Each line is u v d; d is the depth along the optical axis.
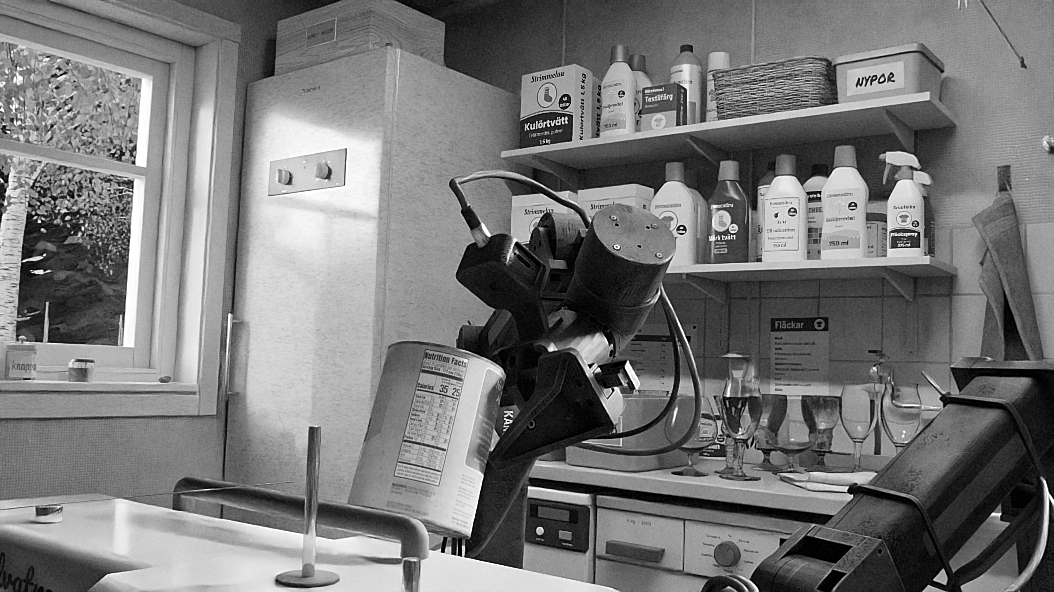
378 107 2.345
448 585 0.320
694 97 2.425
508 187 2.709
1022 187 2.006
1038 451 0.595
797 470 2.042
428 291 2.441
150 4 2.467
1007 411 0.585
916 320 2.109
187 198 2.679
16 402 2.185
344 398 2.338
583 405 0.594
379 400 0.556
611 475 1.870
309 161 2.492
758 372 2.340
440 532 0.571
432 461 0.529
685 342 0.729
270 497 0.410
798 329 2.292
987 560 0.539
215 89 2.638
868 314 2.192
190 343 2.612
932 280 2.108
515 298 0.642
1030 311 1.932
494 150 2.661
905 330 2.136
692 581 1.770
